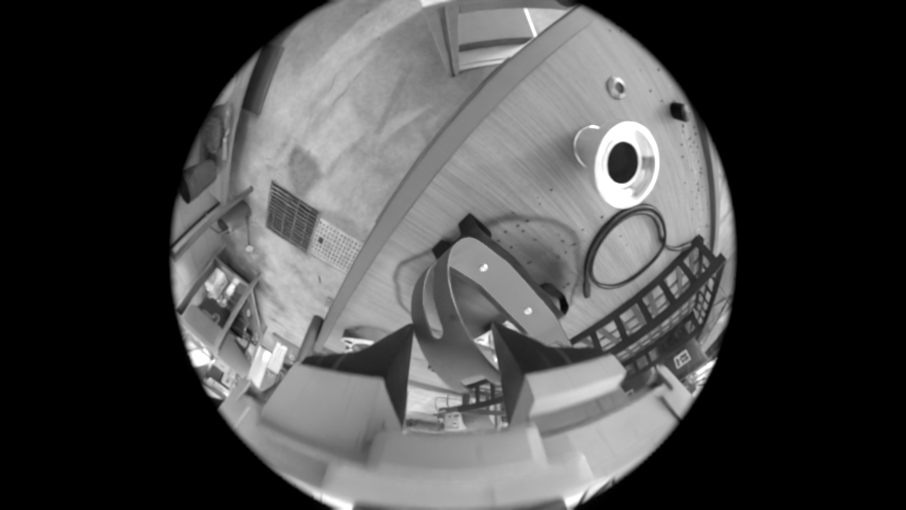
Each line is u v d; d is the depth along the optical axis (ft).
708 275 0.450
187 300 2.467
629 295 0.819
